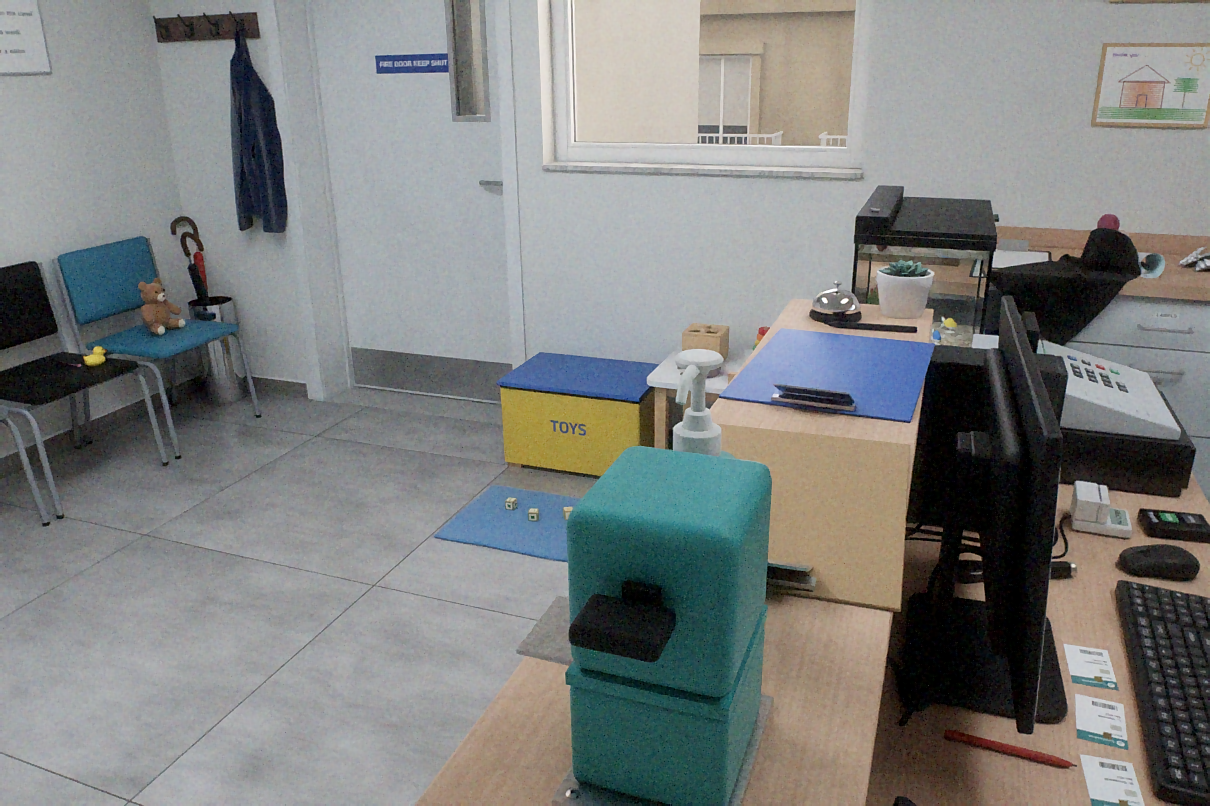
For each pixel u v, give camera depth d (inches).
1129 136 108.69
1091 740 39.96
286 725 84.42
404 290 163.56
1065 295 99.09
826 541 30.37
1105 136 109.62
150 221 158.85
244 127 147.34
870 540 30.38
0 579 109.41
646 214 134.05
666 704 18.36
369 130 155.20
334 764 79.57
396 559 113.21
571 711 19.42
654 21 177.68
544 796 20.05
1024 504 35.18
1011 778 37.99
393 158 155.35
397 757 80.35
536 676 24.06
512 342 148.90
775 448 37.80
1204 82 103.61
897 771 38.56
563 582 107.65
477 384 164.63
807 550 29.83
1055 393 53.48
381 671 92.03
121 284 149.70
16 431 117.87
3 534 120.33
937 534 57.84
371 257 163.74
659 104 186.34
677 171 129.43
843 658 24.57
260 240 161.23
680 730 18.46
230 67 147.35
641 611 16.91
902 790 37.53
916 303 56.61
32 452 141.77
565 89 136.53
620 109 165.39
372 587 107.12
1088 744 39.77
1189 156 107.10
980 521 42.08
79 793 76.25
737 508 17.80
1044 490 31.67
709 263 133.11
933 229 79.68
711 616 17.26
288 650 95.52
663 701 18.37
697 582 17.12
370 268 164.61
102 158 148.12
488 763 21.04
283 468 139.67
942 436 56.77
